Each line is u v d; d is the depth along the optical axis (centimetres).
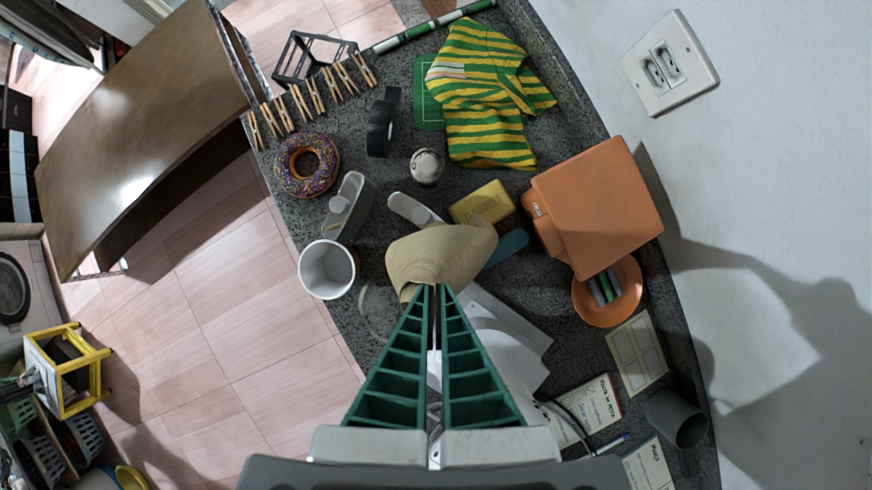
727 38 21.6
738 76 22.7
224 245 144.7
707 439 49.9
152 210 127.9
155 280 144.4
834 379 20.0
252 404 145.8
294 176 52.3
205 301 144.9
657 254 49.1
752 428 37.2
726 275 36.0
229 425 145.8
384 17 144.2
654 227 39.7
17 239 123.4
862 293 15.7
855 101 12.0
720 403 45.6
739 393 39.4
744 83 22.4
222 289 144.9
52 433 102.3
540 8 46.9
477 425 8.1
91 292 143.9
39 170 98.9
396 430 7.6
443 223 44.1
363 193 47.0
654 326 56.3
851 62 10.8
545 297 56.0
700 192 35.3
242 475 5.1
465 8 55.3
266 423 145.9
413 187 55.6
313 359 145.8
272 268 145.1
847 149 14.4
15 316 101.0
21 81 140.1
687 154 34.7
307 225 55.5
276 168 52.2
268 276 145.1
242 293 145.1
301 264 47.0
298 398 146.0
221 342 145.2
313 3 143.7
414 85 55.1
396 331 11.8
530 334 54.5
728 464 46.3
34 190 133.8
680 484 57.0
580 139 54.6
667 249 47.6
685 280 45.8
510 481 5.4
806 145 18.6
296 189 52.2
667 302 50.1
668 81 30.5
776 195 24.1
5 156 107.0
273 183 55.3
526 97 53.7
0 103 101.8
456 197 55.7
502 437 7.4
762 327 31.6
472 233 31.4
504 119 53.7
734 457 43.8
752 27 18.4
